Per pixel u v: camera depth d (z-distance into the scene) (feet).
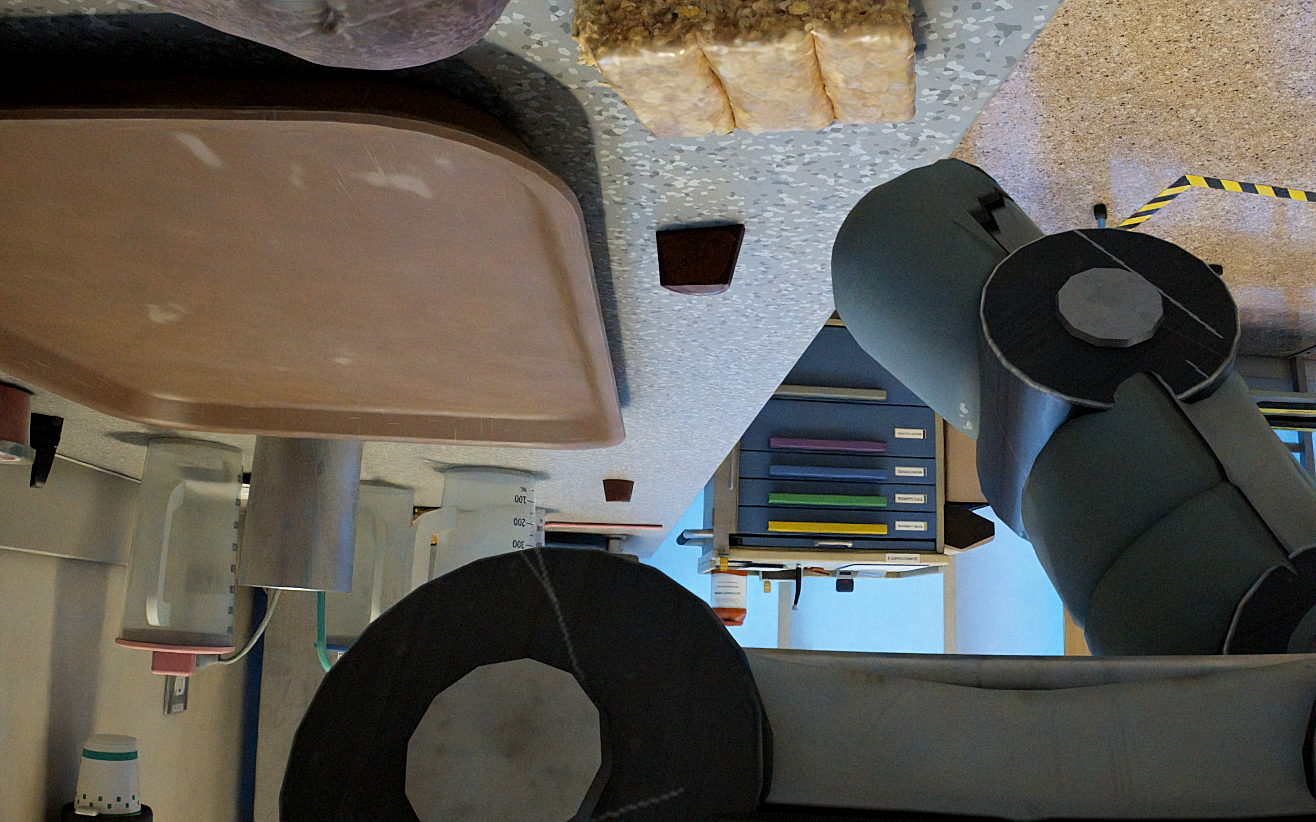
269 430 1.930
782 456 9.333
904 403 9.657
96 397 1.694
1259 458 0.178
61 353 1.535
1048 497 0.189
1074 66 6.113
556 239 0.899
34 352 1.471
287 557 2.062
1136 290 0.201
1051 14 0.653
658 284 1.219
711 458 2.537
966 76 0.735
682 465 2.665
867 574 10.280
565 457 2.577
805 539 9.177
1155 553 0.166
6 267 1.124
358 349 1.500
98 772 2.858
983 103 0.775
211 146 0.821
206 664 3.970
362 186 0.911
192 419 1.902
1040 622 11.411
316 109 0.659
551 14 0.663
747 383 1.723
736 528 9.023
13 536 2.637
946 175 0.243
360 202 0.948
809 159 0.879
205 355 1.554
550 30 0.682
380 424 1.947
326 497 2.137
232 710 4.615
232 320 1.353
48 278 1.168
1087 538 0.179
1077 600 0.185
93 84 0.689
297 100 0.693
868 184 0.928
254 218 0.985
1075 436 0.186
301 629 4.559
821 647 10.933
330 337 1.435
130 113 0.644
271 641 4.520
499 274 1.155
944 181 0.240
